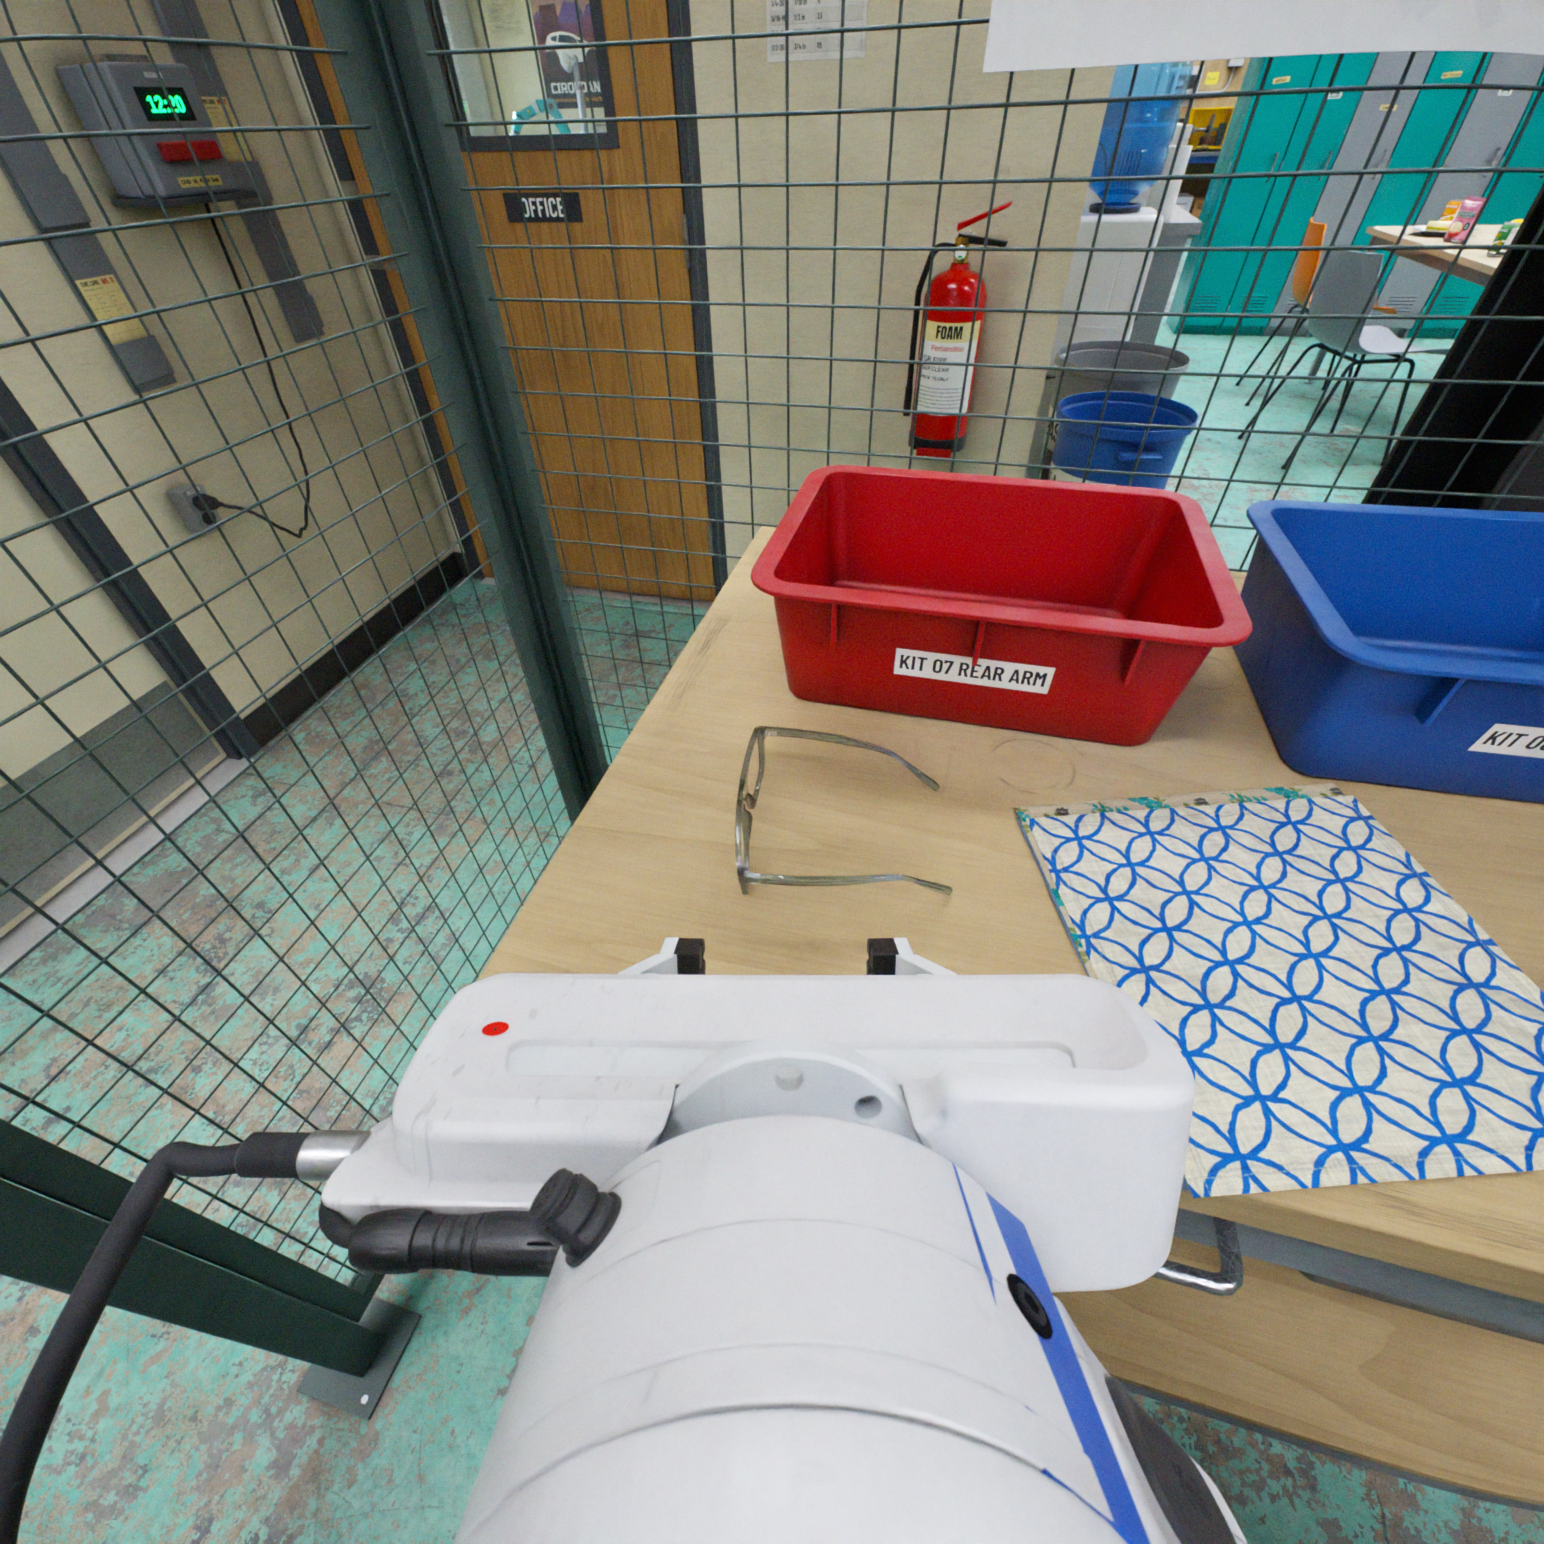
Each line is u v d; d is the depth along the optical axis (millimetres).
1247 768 549
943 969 236
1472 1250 317
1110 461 2144
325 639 2168
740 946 445
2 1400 981
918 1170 109
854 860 493
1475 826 499
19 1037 539
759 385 1987
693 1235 95
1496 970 413
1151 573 657
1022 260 1649
